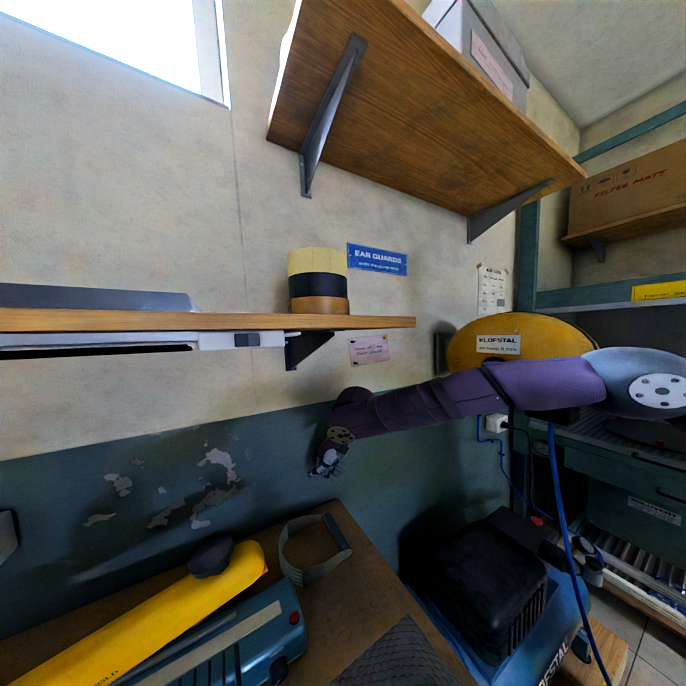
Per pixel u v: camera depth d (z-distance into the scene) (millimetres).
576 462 840
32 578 341
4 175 303
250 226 454
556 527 1086
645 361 212
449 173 564
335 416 370
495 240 879
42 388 333
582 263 1234
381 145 475
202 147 407
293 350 480
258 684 273
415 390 315
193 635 291
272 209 472
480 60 378
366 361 616
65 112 326
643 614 846
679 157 815
